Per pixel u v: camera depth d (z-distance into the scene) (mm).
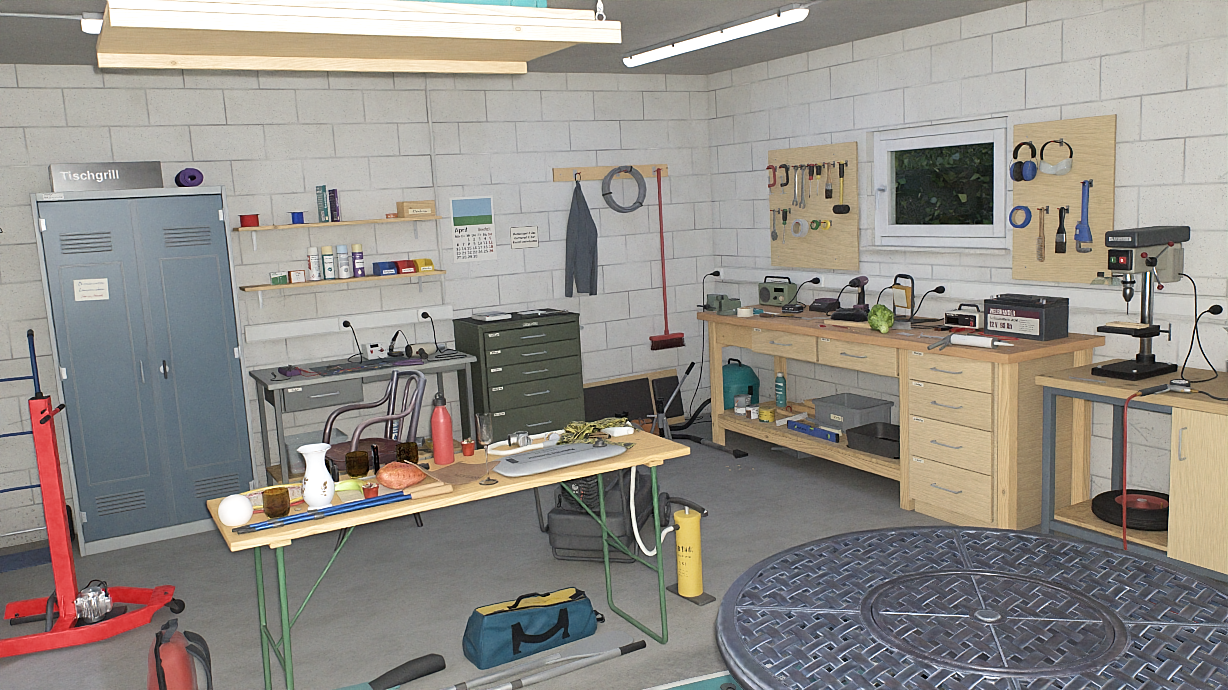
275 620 4074
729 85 6887
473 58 2668
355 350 6029
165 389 5097
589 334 6843
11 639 3825
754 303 6939
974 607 2224
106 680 3622
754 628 2181
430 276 6219
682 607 3985
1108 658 1959
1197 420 3707
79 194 4809
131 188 4981
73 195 4796
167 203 5009
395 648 3756
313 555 4819
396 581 4427
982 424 4503
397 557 4729
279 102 5655
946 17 5117
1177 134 4218
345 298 5964
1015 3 4808
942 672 1941
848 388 6203
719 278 7160
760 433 6023
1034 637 2067
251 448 5345
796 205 6283
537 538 4888
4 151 5013
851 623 2180
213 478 5261
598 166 6715
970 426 4565
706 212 7229
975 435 4546
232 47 2286
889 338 4892
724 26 4928
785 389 6497
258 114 5605
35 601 4212
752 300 6955
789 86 6343
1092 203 4562
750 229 6877
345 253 5805
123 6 1804
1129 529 4148
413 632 3888
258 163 5633
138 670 3689
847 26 5237
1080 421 4683
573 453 3426
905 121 5531
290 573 4596
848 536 2711
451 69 2679
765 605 2294
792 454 6121
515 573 4445
